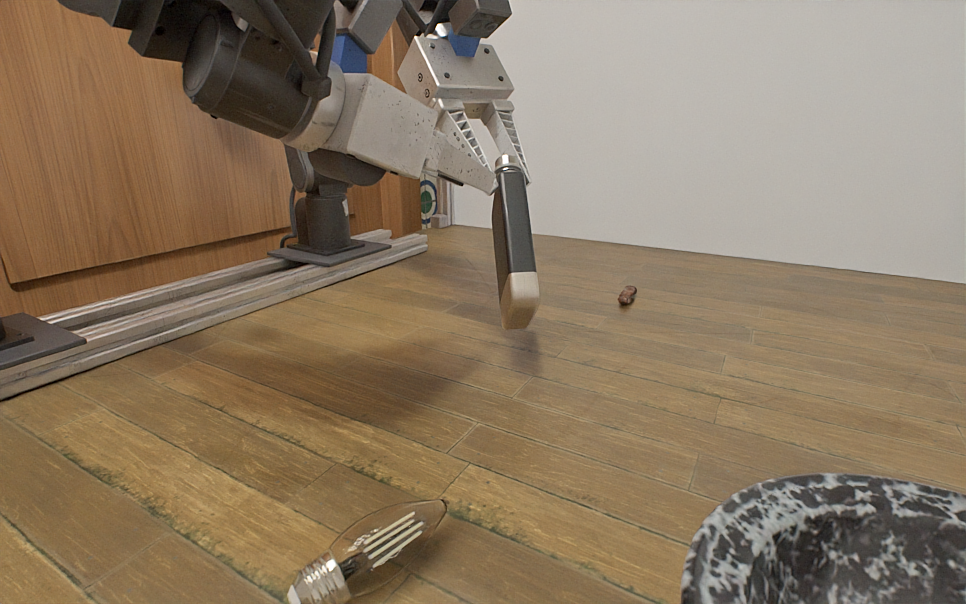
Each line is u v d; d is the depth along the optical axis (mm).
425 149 345
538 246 979
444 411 419
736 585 210
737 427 398
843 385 462
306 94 289
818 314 634
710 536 231
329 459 359
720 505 249
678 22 847
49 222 711
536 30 968
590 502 319
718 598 203
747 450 370
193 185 878
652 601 253
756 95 821
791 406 428
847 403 432
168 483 335
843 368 494
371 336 566
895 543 249
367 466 352
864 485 265
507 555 280
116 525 300
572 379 472
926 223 760
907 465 354
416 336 566
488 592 258
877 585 245
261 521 303
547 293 710
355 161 337
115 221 782
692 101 870
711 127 866
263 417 410
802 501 256
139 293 614
